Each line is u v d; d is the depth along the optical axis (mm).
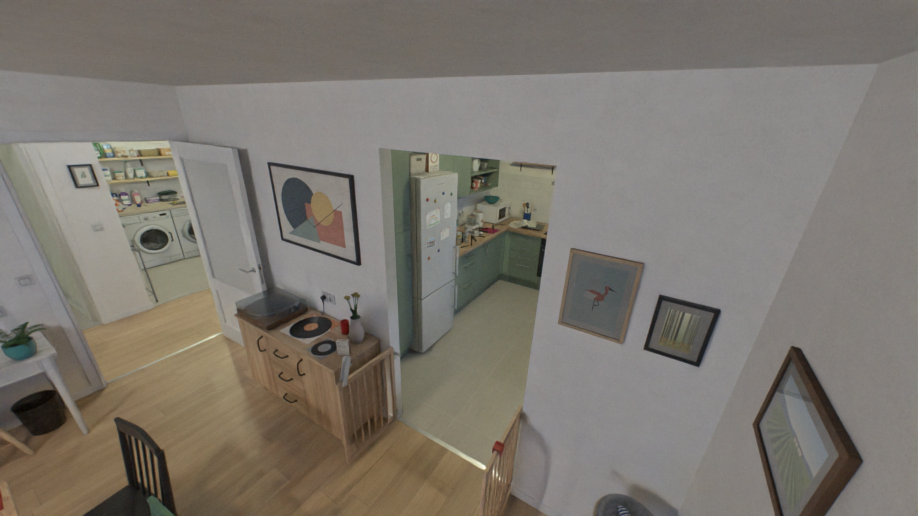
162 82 2583
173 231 5369
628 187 1327
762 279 1197
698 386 1424
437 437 2634
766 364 1114
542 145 1449
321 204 2332
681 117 1173
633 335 1501
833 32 666
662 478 1646
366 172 2041
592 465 1843
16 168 3326
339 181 2163
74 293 3858
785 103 1031
